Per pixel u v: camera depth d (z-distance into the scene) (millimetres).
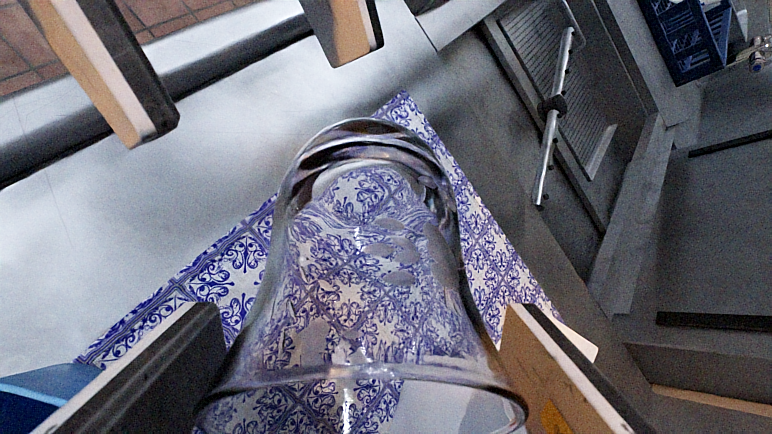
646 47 841
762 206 565
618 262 552
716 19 1096
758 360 416
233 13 238
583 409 59
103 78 57
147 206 208
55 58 888
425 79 369
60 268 182
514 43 681
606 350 483
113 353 187
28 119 168
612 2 756
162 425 67
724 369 454
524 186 619
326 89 295
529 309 89
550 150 591
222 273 223
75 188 191
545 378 72
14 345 168
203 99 237
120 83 59
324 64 299
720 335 456
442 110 375
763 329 427
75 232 187
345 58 107
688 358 478
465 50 590
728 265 523
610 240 575
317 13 105
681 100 938
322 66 297
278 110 267
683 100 950
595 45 789
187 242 217
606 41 772
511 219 412
